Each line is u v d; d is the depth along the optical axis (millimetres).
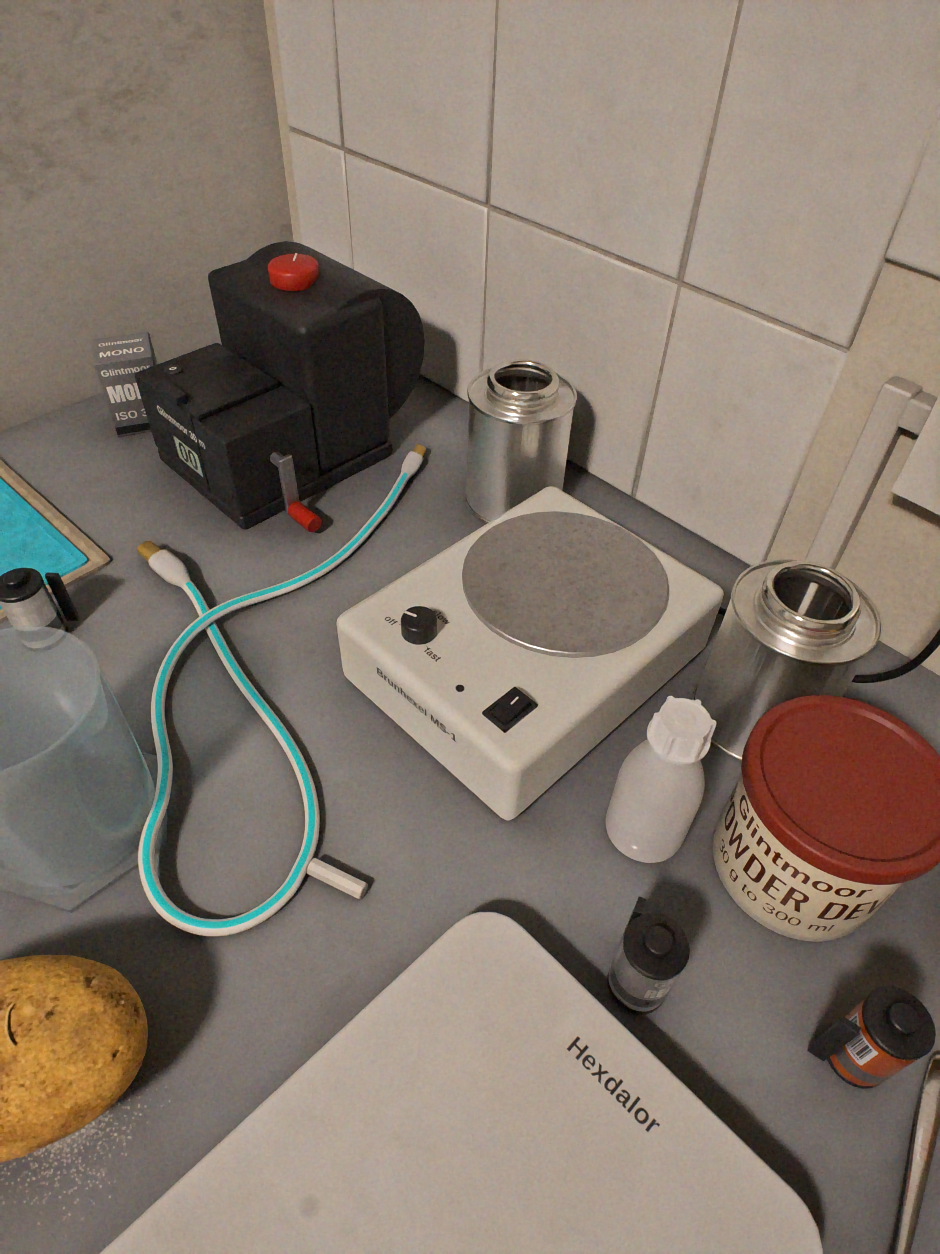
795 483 461
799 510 472
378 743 413
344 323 488
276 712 425
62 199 559
